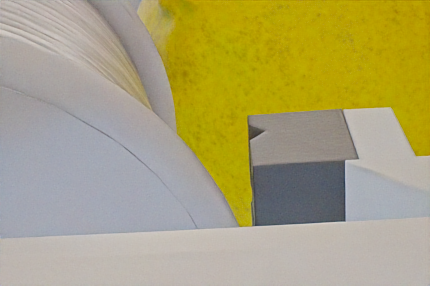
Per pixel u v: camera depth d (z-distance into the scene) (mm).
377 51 149
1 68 88
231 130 153
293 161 100
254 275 59
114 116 91
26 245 65
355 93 148
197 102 155
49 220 94
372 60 148
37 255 63
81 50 110
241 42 150
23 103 89
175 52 154
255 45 150
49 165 92
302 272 59
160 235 66
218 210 98
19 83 88
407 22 150
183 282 58
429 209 89
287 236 64
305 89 148
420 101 149
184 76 155
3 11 107
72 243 65
